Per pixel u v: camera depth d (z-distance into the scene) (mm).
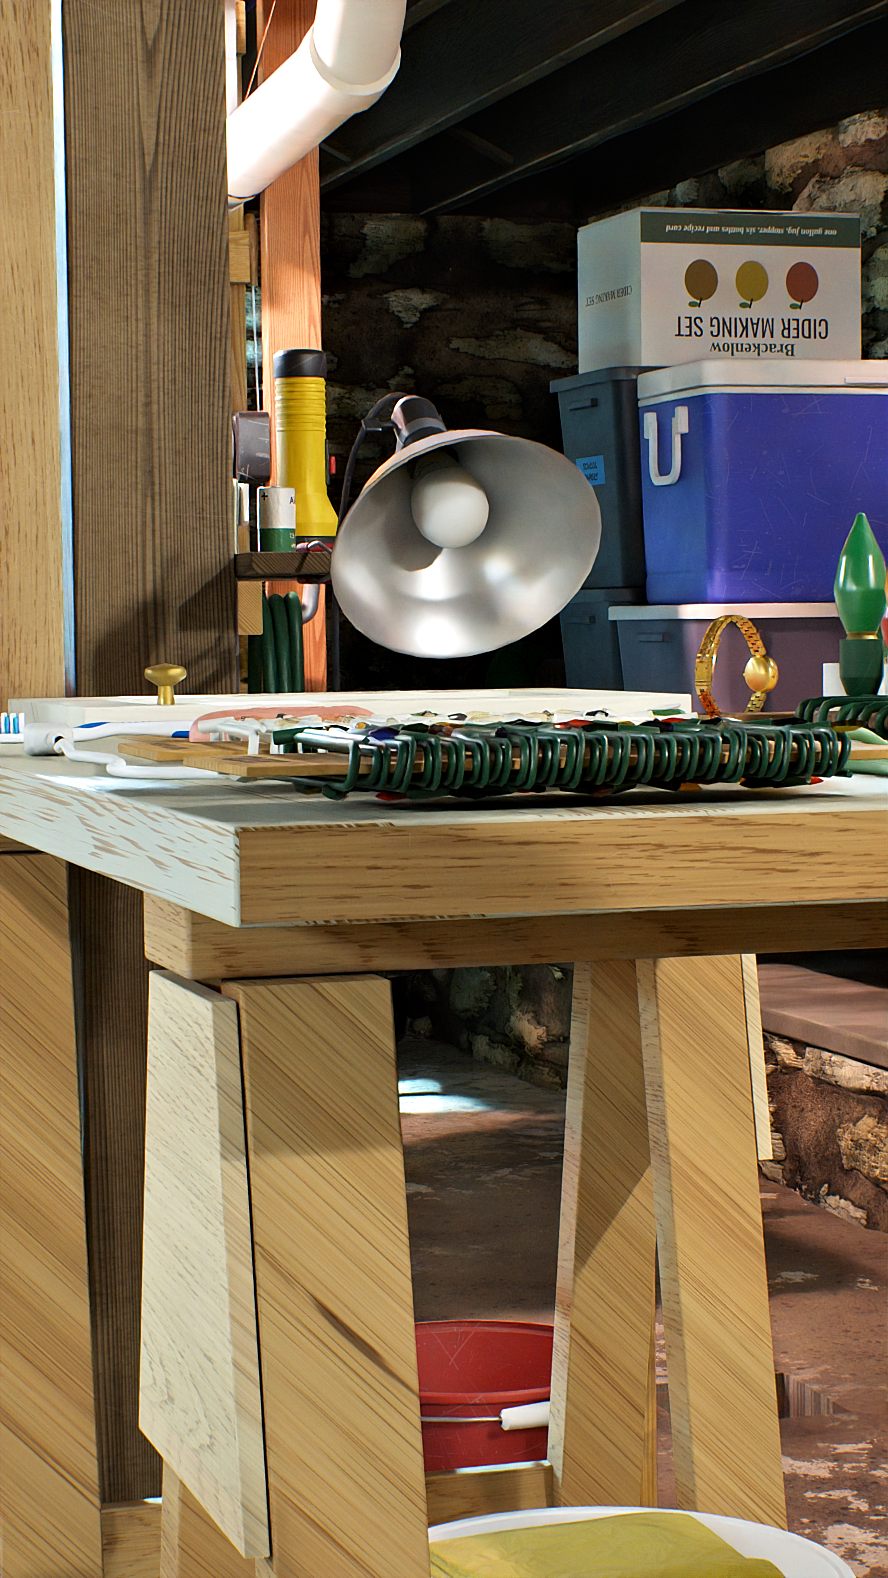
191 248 2623
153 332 2617
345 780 1123
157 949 1320
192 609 2638
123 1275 2648
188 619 2637
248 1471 1226
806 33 6085
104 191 2599
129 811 1267
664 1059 2092
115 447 2612
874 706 1563
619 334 5973
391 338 8608
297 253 4897
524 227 8690
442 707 2057
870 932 1353
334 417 8571
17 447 2268
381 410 8596
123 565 2619
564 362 8743
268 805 1206
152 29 2605
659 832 1133
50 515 2278
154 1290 1377
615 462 5934
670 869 1135
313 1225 1246
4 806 1582
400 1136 1262
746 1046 2110
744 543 5456
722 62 6500
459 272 8653
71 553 2615
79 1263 1960
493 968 6443
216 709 2010
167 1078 1337
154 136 2609
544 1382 2900
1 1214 1951
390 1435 1242
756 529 5461
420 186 8620
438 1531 1886
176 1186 1325
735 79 6533
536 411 8740
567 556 2433
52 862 1993
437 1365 2920
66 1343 1951
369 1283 1249
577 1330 2289
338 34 4000
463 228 8653
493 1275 4363
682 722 1201
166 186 2614
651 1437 2537
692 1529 1843
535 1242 4591
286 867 1093
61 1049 1977
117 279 2606
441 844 1109
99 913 2627
